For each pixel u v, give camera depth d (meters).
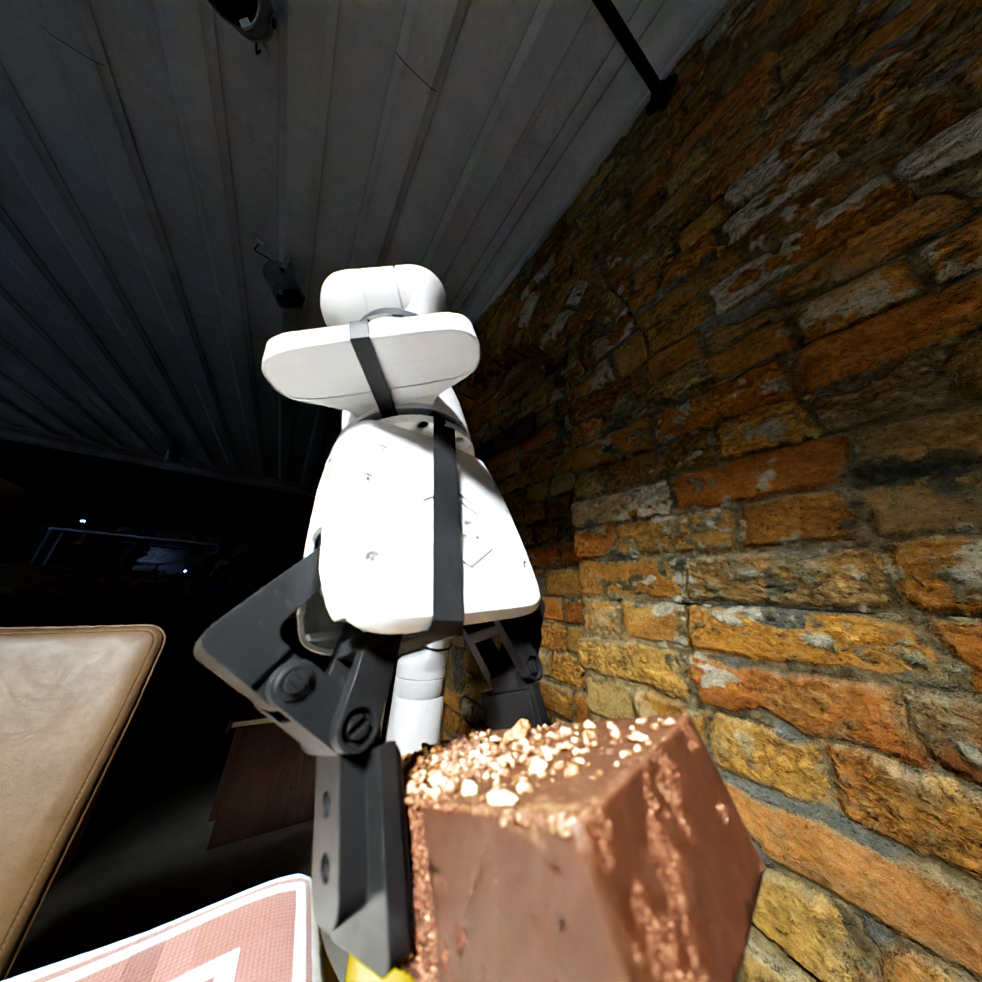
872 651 0.361
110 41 1.010
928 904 0.296
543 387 1.278
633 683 0.578
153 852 0.995
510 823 0.056
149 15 0.958
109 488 6.948
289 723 0.082
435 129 1.160
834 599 0.391
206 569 2.183
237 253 1.631
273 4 0.928
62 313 2.066
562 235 1.251
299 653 1.967
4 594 3.561
